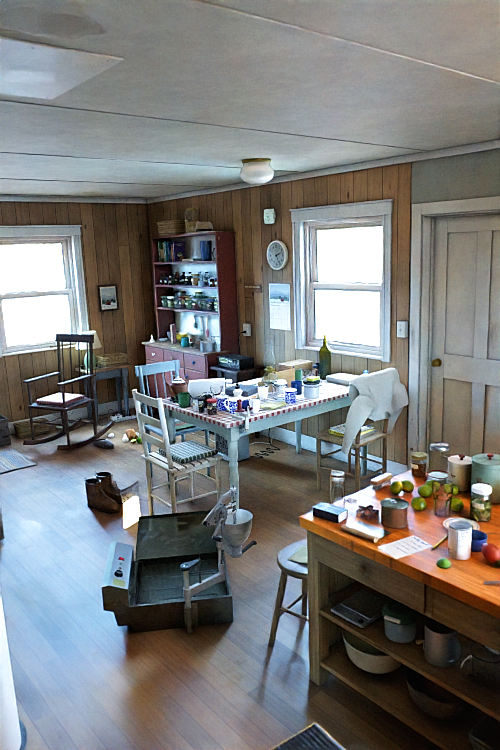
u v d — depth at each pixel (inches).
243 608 124.07
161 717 95.66
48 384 260.02
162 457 163.85
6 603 128.90
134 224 275.47
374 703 96.90
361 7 61.96
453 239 167.90
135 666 107.77
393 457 189.67
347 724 92.84
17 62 74.38
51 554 149.48
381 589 86.08
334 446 208.56
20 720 95.65
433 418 181.91
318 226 203.69
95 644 114.27
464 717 87.15
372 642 89.99
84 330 266.86
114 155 150.18
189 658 109.39
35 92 88.41
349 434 162.51
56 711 97.68
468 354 170.02
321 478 191.95
